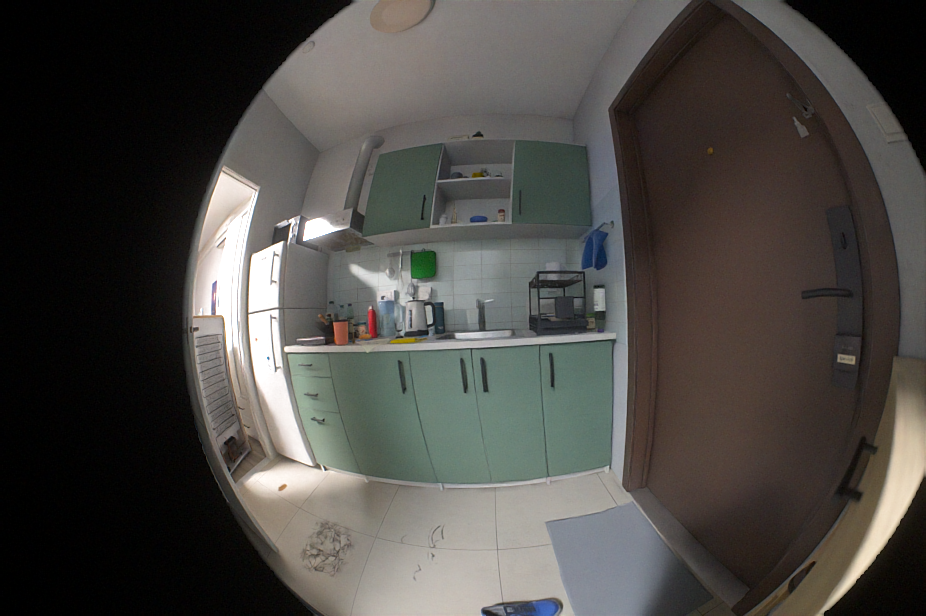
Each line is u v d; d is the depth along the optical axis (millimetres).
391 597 246
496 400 1066
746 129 412
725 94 415
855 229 208
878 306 146
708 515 614
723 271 645
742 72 301
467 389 1029
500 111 1469
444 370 999
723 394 655
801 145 269
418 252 1400
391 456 924
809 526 179
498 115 1496
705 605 286
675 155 755
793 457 363
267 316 627
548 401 1129
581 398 1171
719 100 451
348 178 1189
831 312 307
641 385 1030
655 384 1035
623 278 1103
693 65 461
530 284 1499
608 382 1204
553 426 1142
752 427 524
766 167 404
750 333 558
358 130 1068
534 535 782
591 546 709
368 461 880
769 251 469
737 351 606
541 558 648
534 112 1539
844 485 64
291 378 752
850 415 229
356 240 1163
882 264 126
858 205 151
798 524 257
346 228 935
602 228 1292
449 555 585
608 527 816
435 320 1362
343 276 1271
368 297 1348
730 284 622
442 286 1499
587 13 517
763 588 177
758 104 326
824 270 316
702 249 724
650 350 1032
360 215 1033
